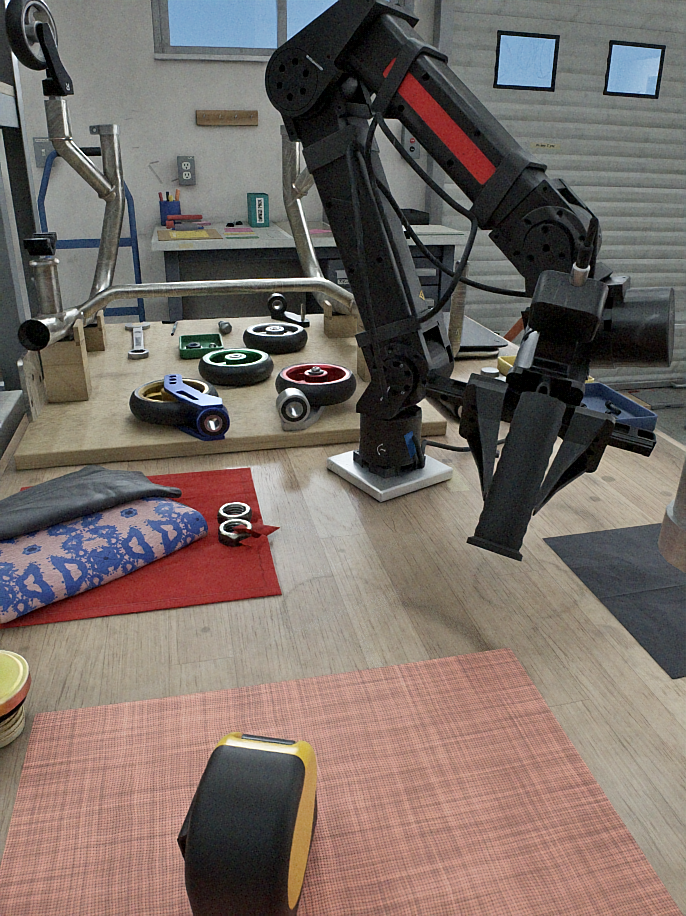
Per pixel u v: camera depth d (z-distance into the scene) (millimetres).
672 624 477
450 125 519
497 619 483
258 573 530
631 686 421
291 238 2474
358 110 572
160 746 373
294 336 1024
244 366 876
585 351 523
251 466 709
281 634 466
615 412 856
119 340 1091
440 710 401
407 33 519
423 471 674
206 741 377
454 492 661
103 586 511
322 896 297
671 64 3117
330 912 290
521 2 2867
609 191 3291
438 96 514
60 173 2765
